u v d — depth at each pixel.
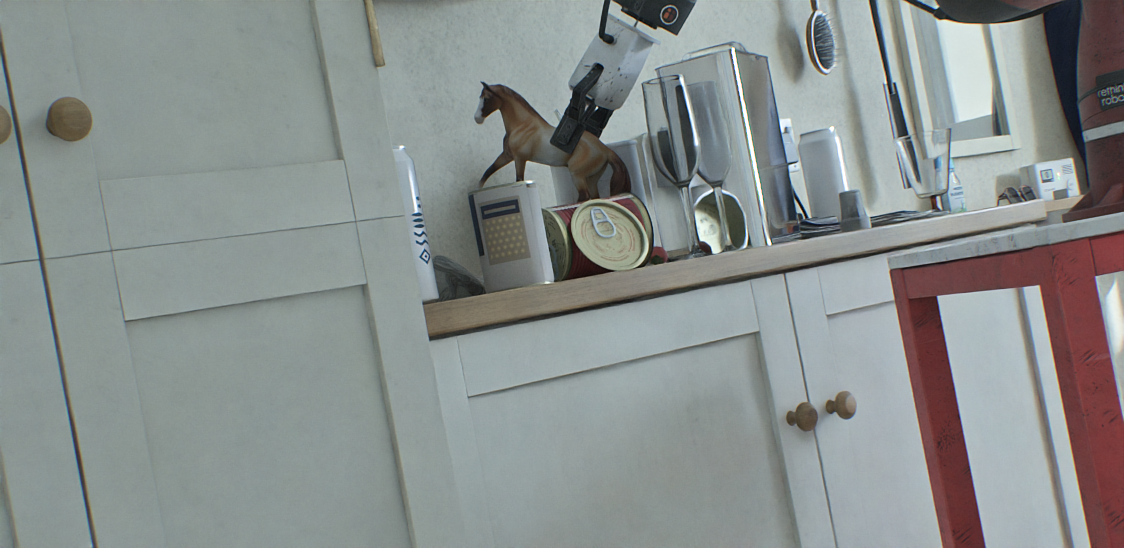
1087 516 1.483
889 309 1.999
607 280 1.645
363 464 1.366
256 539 1.287
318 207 1.362
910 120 2.768
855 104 2.668
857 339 1.947
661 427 1.699
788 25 2.576
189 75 1.305
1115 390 1.460
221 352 1.289
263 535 1.292
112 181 1.237
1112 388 1.460
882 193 2.684
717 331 1.768
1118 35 1.655
